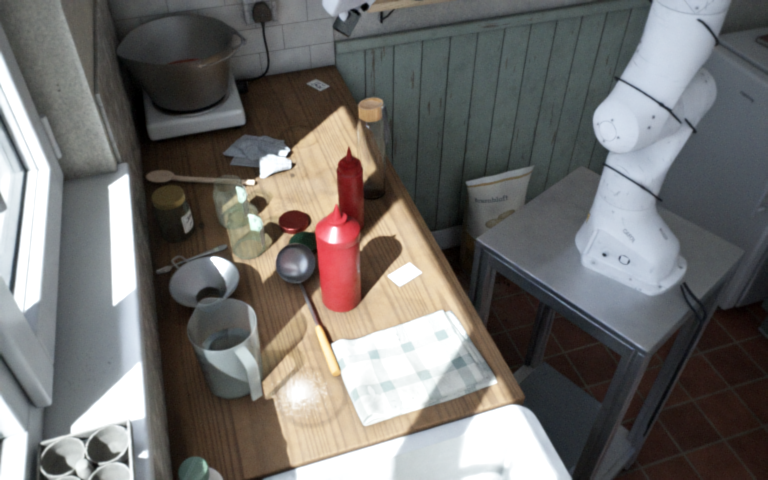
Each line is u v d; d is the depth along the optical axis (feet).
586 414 5.974
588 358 7.442
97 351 2.957
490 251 4.513
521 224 4.674
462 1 6.500
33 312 2.699
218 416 3.564
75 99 3.590
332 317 4.078
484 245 4.533
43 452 2.504
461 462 3.710
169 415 3.571
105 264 3.369
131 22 5.620
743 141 6.941
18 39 3.298
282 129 5.644
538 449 3.442
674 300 4.130
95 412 2.723
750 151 6.880
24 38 3.304
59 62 3.435
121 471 2.465
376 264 4.421
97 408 2.737
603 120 3.594
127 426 2.595
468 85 7.166
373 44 6.425
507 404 3.638
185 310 4.129
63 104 3.588
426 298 4.190
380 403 3.577
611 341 4.033
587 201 4.859
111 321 3.087
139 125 5.706
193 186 5.065
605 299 4.141
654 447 6.621
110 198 3.767
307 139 5.529
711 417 6.871
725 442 6.657
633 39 7.463
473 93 7.259
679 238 4.555
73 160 3.824
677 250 4.205
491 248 4.495
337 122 5.720
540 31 6.995
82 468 2.380
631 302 4.121
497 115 7.575
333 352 3.839
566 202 4.852
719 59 7.016
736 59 6.888
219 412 3.583
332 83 6.222
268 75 6.344
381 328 4.011
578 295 4.167
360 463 3.391
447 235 8.621
